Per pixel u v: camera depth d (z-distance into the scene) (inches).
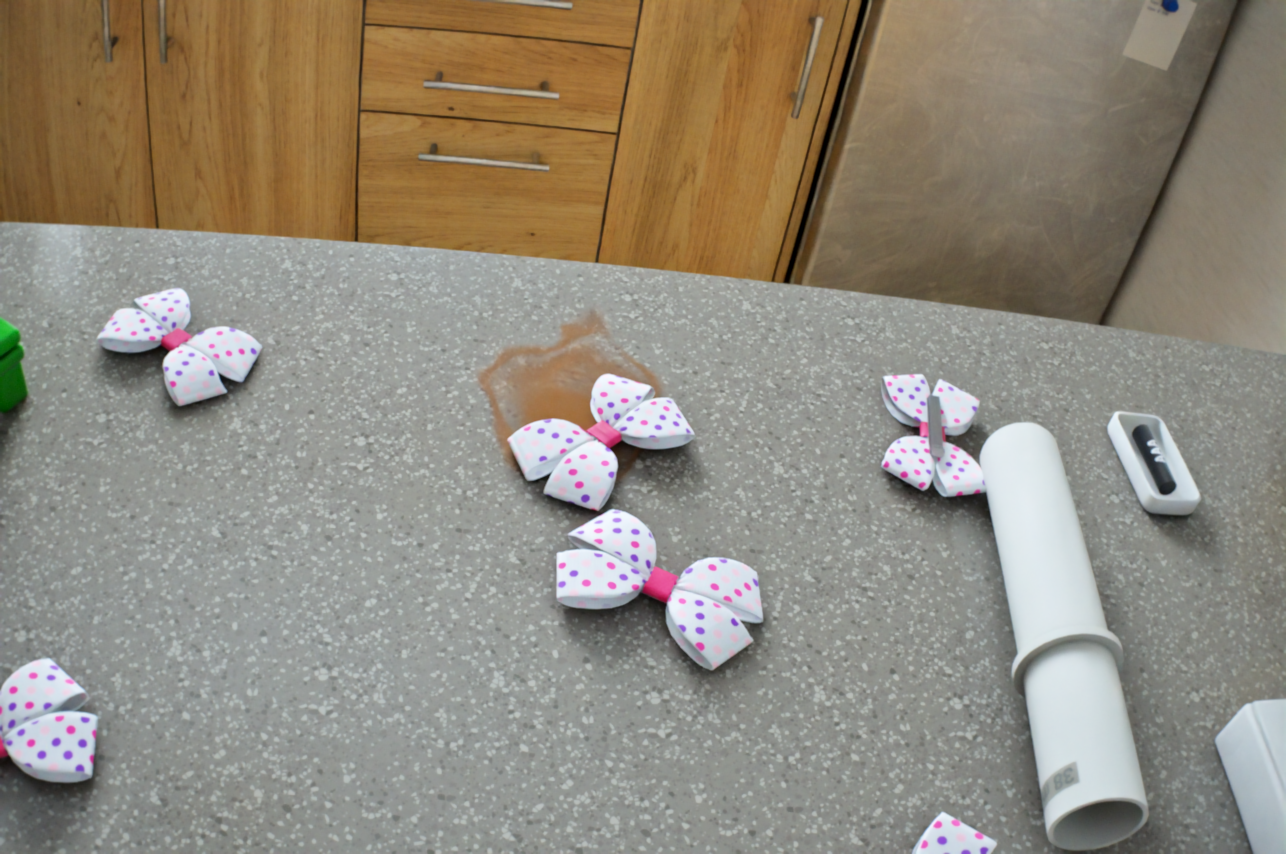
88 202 66.31
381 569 16.61
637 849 13.91
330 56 61.38
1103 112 63.25
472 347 20.75
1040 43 60.07
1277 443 23.10
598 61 63.00
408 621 16.00
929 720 16.16
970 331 23.94
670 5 60.80
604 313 22.16
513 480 18.44
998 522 18.48
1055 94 62.40
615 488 18.70
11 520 15.79
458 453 18.68
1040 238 69.63
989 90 62.20
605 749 14.99
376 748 14.35
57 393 18.00
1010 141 64.62
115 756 13.34
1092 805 14.94
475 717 15.01
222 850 12.75
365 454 18.29
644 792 14.58
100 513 16.29
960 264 70.83
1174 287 66.80
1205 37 59.52
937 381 22.38
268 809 13.33
